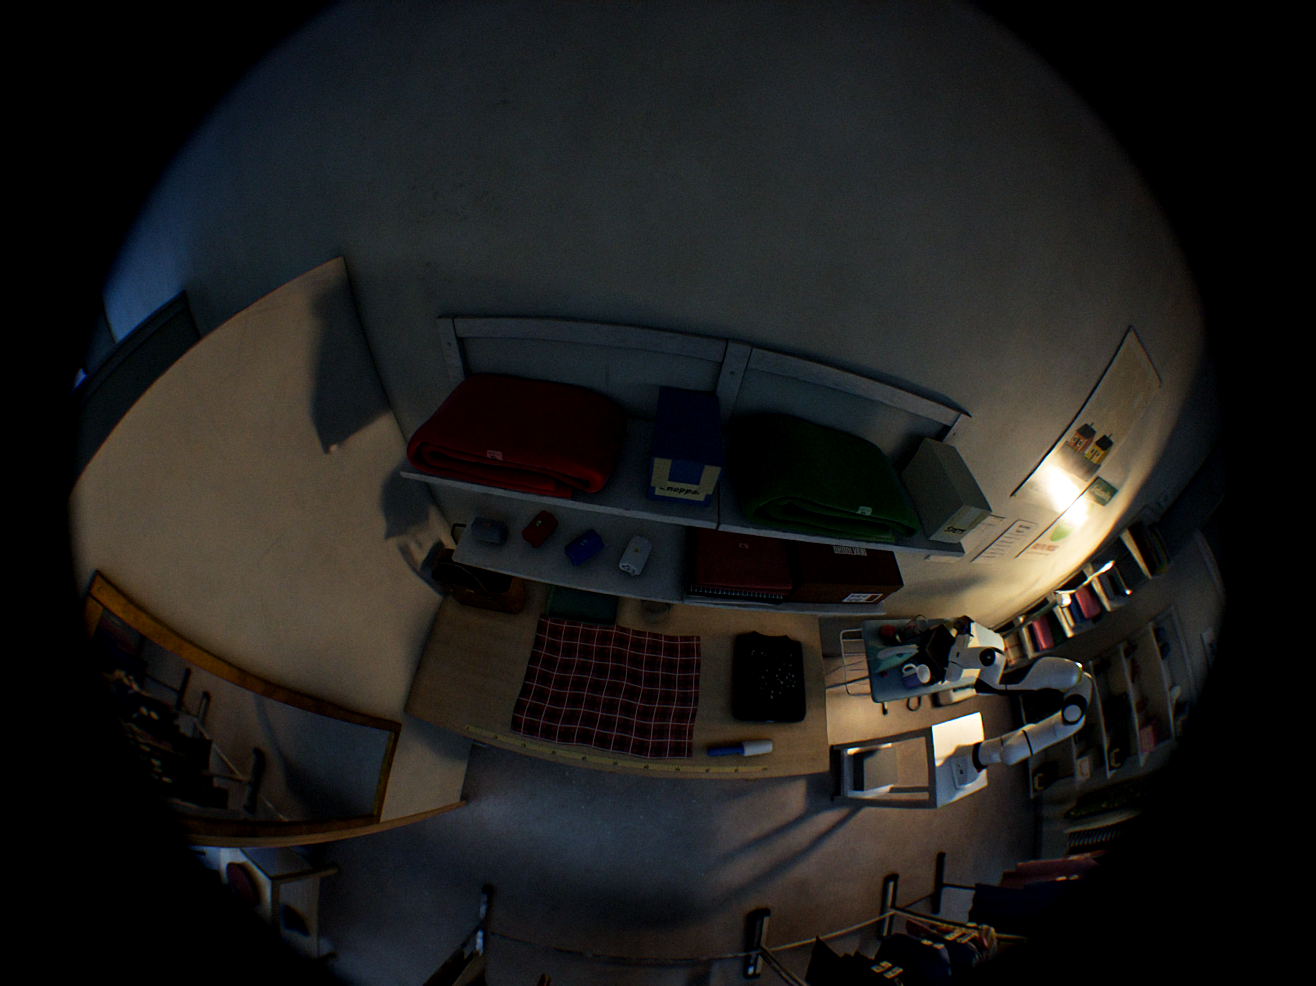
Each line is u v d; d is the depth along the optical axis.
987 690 0.705
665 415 0.555
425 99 0.239
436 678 0.938
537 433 0.530
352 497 0.651
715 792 1.388
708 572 0.727
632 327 0.560
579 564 0.789
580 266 0.498
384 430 0.744
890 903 0.688
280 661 0.384
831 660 1.962
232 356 0.257
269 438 0.381
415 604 0.956
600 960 0.594
